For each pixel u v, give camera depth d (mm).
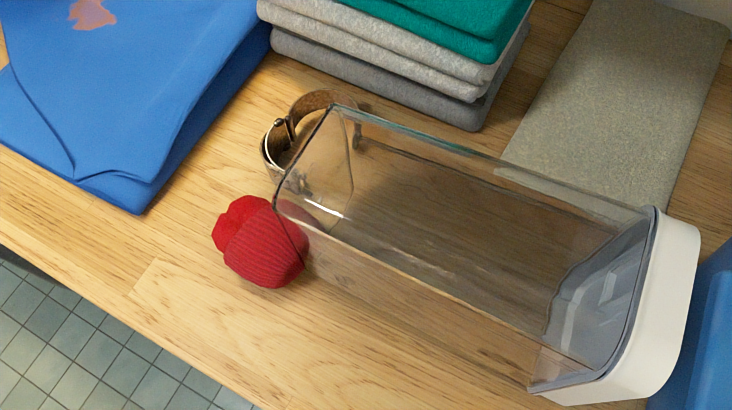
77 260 386
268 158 407
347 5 372
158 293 372
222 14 441
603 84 450
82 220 402
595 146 418
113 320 1253
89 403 1159
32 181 421
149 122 398
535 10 508
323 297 369
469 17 305
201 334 358
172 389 1173
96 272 381
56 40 477
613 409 329
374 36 369
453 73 357
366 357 348
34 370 1196
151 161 393
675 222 228
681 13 490
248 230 341
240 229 341
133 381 1182
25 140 427
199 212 404
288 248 338
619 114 433
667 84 449
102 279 378
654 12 492
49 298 1282
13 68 468
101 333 1238
